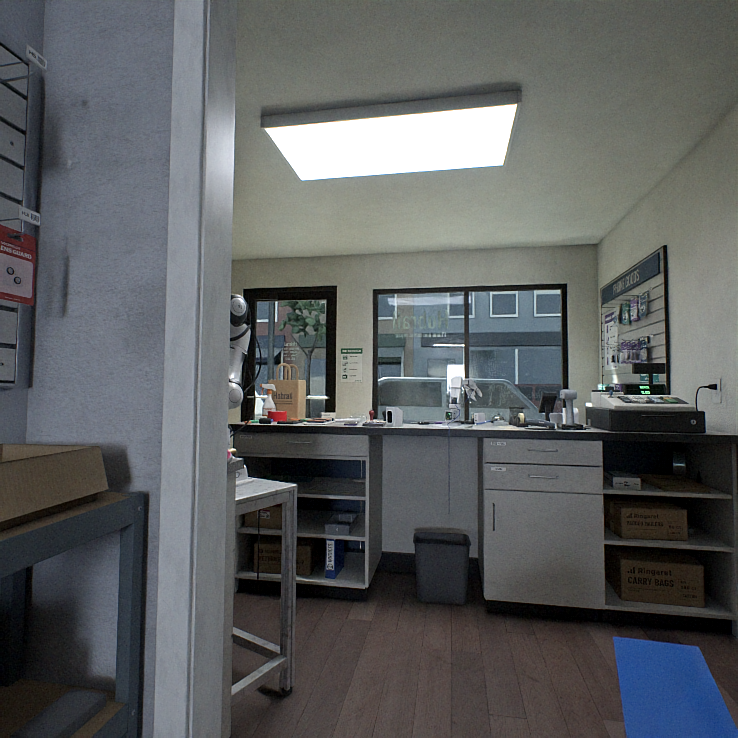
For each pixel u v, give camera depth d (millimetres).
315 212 3492
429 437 2857
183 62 973
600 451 2224
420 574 2435
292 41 1777
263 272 4737
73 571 977
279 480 2608
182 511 923
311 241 4177
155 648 936
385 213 3501
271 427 2490
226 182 1057
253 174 2881
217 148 1016
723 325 2247
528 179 2921
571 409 2357
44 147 1043
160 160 989
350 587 2421
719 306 2281
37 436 1009
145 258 984
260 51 1831
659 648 1093
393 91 2070
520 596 2256
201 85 964
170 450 934
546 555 2244
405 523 2871
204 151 971
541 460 2269
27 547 676
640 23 1677
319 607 2373
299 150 2480
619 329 3579
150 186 990
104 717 850
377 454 2712
